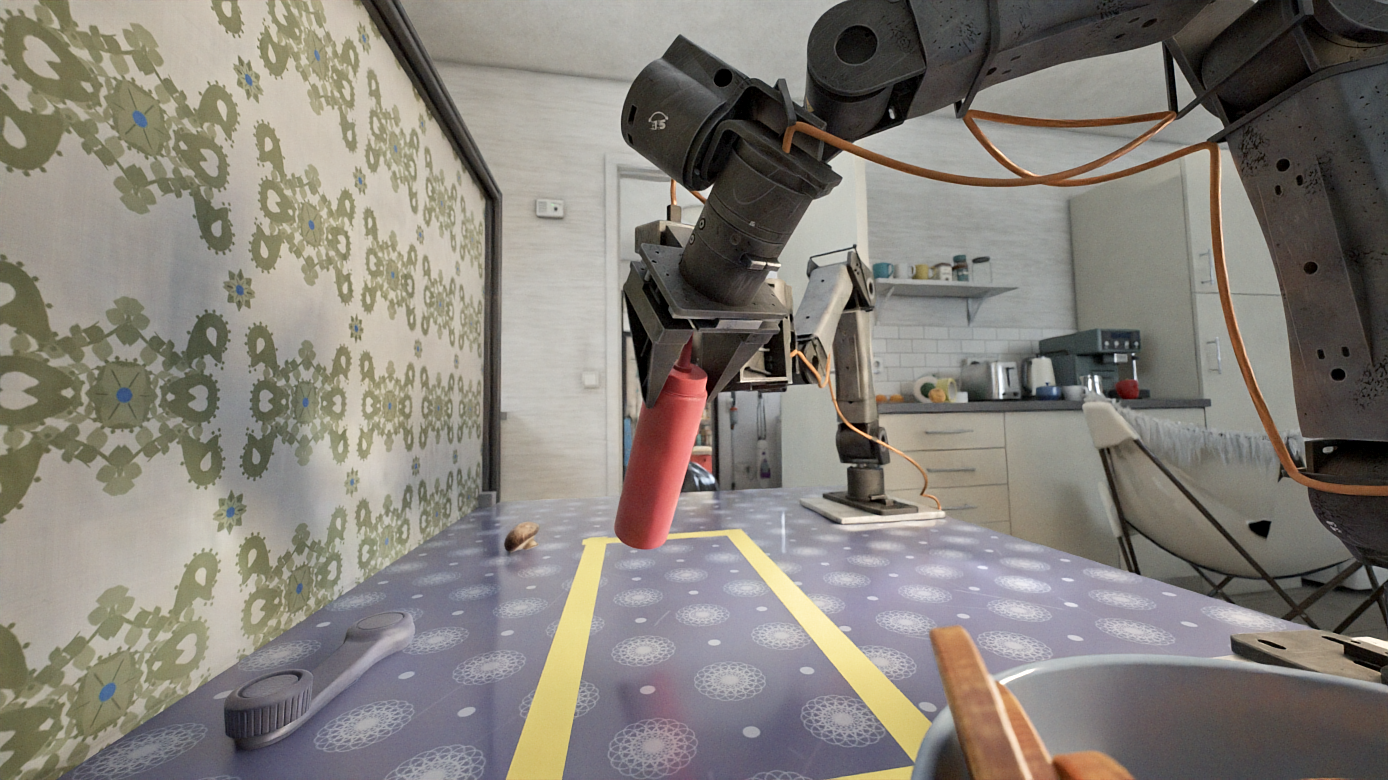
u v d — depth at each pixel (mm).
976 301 2705
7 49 229
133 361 287
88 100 264
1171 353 2347
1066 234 2853
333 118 491
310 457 451
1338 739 168
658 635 395
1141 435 1448
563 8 1960
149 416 297
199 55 334
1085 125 324
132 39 288
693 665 347
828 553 614
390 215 612
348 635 368
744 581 518
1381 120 243
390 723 287
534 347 2233
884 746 259
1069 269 2841
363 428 544
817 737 268
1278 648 319
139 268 291
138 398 290
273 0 407
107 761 259
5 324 228
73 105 257
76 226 258
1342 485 254
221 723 290
